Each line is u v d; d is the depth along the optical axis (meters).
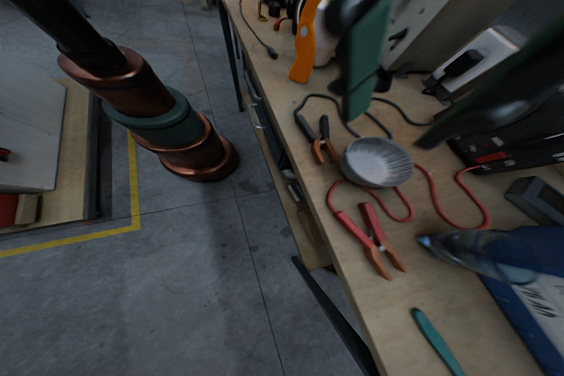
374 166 0.227
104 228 0.872
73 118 0.911
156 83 0.440
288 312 0.861
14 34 1.269
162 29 1.580
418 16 0.250
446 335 0.164
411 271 0.183
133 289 0.795
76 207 0.748
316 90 0.279
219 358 0.750
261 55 0.291
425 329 0.156
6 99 0.692
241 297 0.853
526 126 0.195
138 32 1.508
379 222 0.201
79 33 0.302
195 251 0.900
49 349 0.677
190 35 1.614
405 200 0.214
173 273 0.845
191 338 0.761
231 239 0.954
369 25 0.063
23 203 0.667
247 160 1.174
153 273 0.832
